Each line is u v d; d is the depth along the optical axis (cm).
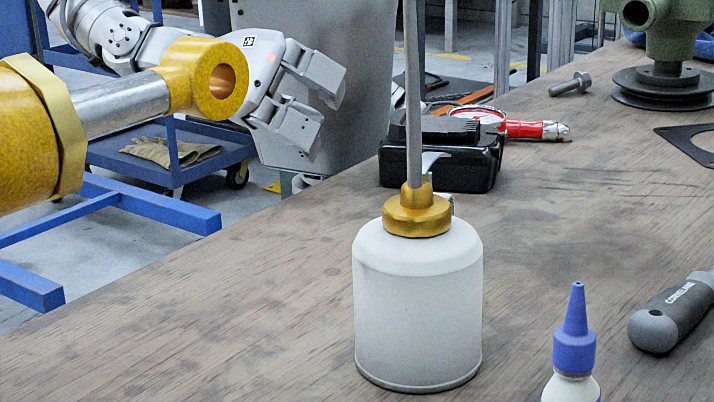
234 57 63.8
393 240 52.5
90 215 313.2
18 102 49.7
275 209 80.7
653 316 56.6
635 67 112.9
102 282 266.5
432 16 611.2
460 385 54.7
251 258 71.7
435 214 52.1
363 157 106.9
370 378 55.1
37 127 50.0
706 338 58.7
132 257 281.4
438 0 606.9
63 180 52.3
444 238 52.5
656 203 79.2
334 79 81.1
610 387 54.0
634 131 97.3
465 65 487.2
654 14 94.9
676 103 103.4
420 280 51.1
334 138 101.0
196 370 57.1
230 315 63.4
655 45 104.8
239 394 54.6
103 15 87.3
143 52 84.1
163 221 272.9
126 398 54.6
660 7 96.1
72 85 474.6
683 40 103.4
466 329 53.5
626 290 64.9
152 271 70.1
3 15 460.6
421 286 51.3
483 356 57.6
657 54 104.9
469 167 81.5
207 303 65.1
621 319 61.3
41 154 50.3
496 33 320.3
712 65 121.4
